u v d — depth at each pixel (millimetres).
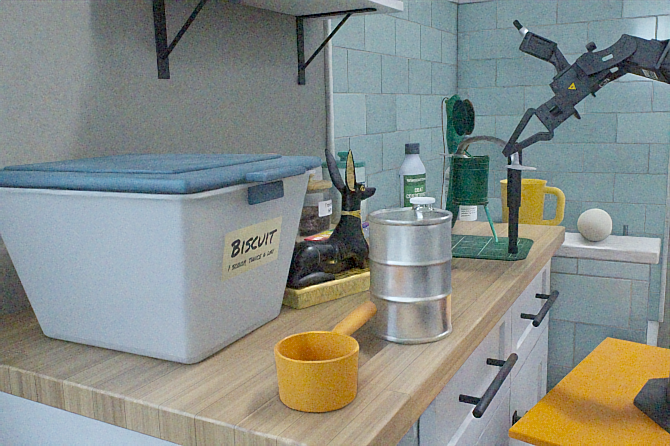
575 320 1286
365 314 619
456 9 2242
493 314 778
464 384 802
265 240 673
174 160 679
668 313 2098
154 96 996
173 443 536
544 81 2152
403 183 1441
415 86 1941
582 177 2146
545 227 1248
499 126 2250
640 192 2068
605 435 827
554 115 884
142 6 963
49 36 826
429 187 2105
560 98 843
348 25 1533
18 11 785
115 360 633
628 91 2035
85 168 612
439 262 645
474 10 2223
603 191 2121
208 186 549
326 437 472
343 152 1345
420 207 670
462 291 834
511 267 949
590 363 1056
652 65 831
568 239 1319
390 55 1766
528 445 1222
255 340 677
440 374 607
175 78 1035
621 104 2051
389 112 1780
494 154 2275
